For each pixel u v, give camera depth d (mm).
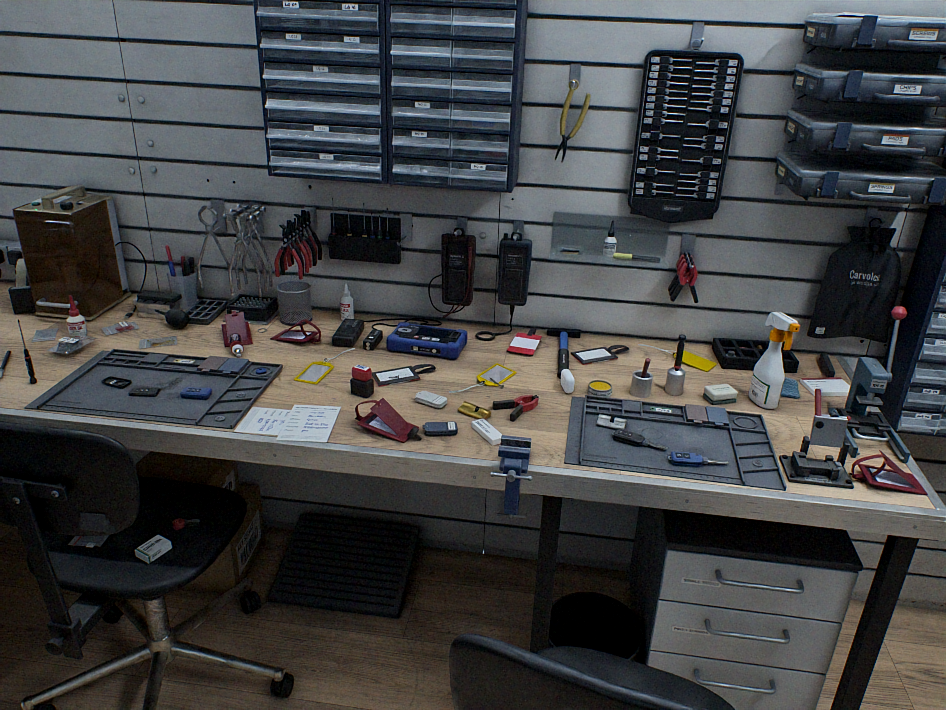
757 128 1834
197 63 1956
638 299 2058
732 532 1677
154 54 1962
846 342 2028
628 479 1491
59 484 1385
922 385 1893
